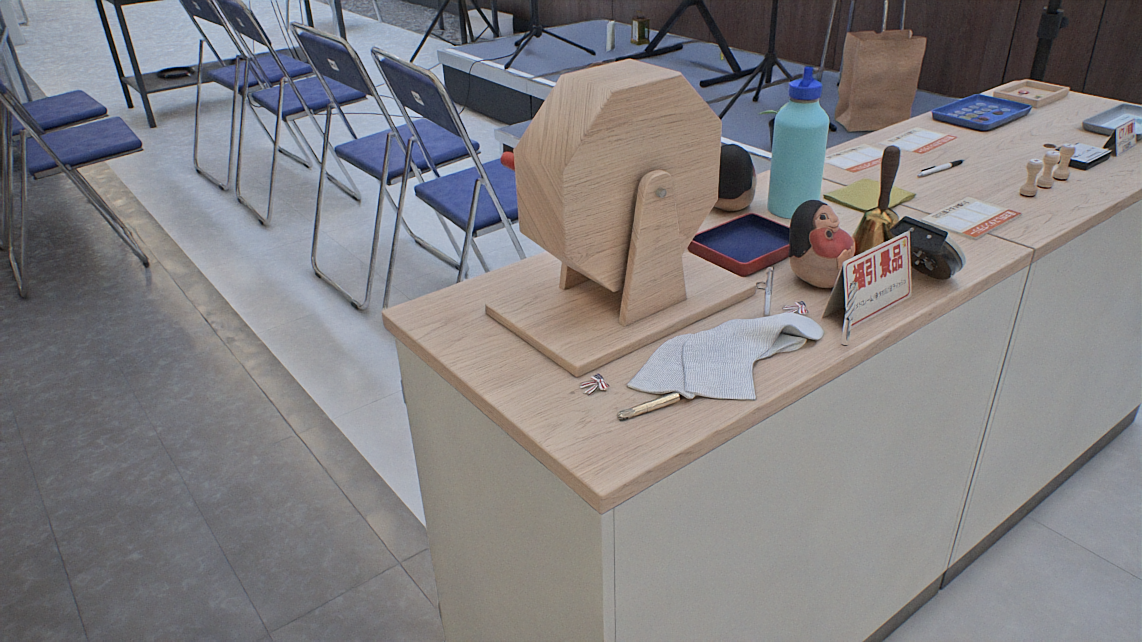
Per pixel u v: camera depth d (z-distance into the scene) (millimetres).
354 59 2477
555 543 1036
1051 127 1856
